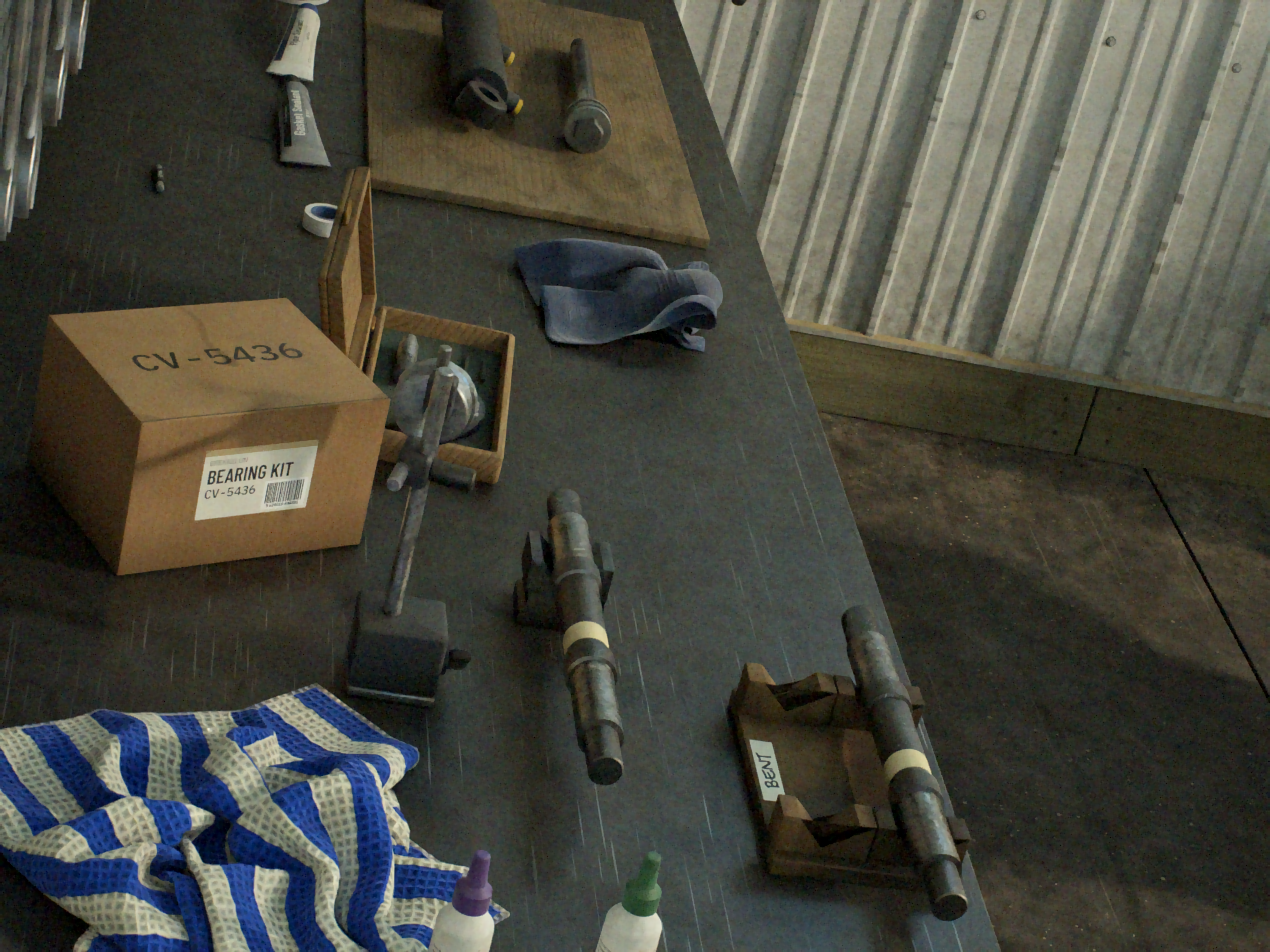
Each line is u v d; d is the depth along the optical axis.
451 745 1.739
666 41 3.147
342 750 1.689
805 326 4.429
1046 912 3.351
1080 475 4.546
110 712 1.656
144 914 1.457
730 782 1.780
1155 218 4.432
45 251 2.241
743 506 2.139
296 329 1.946
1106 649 4.014
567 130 2.702
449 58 2.769
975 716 3.744
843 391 4.497
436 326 2.249
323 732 1.710
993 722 3.741
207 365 1.861
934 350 4.476
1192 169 4.375
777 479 2.196
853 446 4.427
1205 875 3.515
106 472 1.814
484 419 2.142
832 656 1.962
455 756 1.728
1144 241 4.450
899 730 1.783
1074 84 4.288
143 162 2.458
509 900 1.606
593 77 2.854
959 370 4.502
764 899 1.670
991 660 3.898
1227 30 4.270
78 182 2.383
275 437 1.839
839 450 4.400
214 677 1.739
